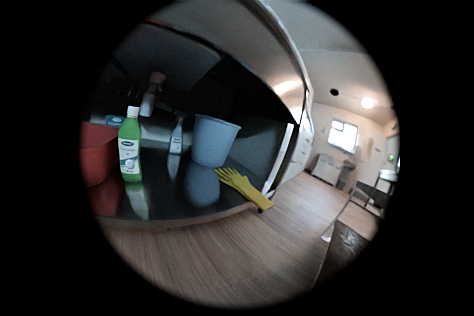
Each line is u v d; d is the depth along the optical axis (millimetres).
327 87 1407
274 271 133
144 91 369
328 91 1512
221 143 493
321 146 2326
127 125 117
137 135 149
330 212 545
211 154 493
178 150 504
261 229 387
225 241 274
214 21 58
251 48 129
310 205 692
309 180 1656
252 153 702
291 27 476
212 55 142
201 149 480
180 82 333
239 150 801
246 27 92
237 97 849
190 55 137
